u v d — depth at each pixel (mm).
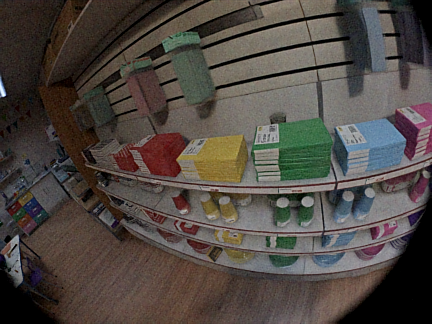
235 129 804
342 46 412
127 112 1153
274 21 504
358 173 337
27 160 2478
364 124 387
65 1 957
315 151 394
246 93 697
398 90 312
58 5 1006
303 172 441
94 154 1169
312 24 438
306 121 509
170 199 994
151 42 784
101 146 1111
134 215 1280
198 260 1029
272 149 458
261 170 514
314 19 424
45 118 3086
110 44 932
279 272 659
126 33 823
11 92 1879
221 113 799
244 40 595
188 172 678
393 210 248
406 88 277
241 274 875
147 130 1116
